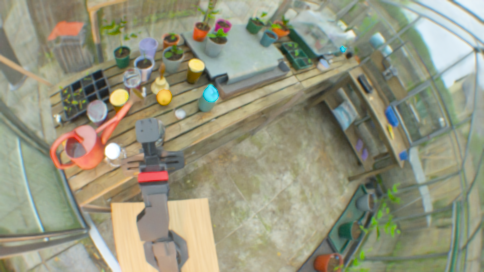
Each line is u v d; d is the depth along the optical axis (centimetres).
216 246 139.8
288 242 164.7
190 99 85.2
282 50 124.8
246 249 148.0
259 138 191.2
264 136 194.4
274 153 192.3
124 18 56.9
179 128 78.6
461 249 58.2
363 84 164.4
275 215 169.5
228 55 94.5
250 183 170.8
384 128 162.2
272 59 107.7
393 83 167.2
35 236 36.9
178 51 77.9
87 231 103.1
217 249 139.2
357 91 171.7
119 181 61.7
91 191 55.6
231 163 170.2
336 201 206.1
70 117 55.5
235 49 98.3
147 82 79.3
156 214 31.2
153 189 31.1
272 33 106.3
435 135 144.6
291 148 203.5
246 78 102.2
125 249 66.5
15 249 22.9
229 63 92.6
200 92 88.5
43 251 75.9
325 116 248.7
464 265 41.0
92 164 56.0
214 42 81.9
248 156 179.4
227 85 95.8
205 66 86.0
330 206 199.8
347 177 227.9
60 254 83.8
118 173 62.5
